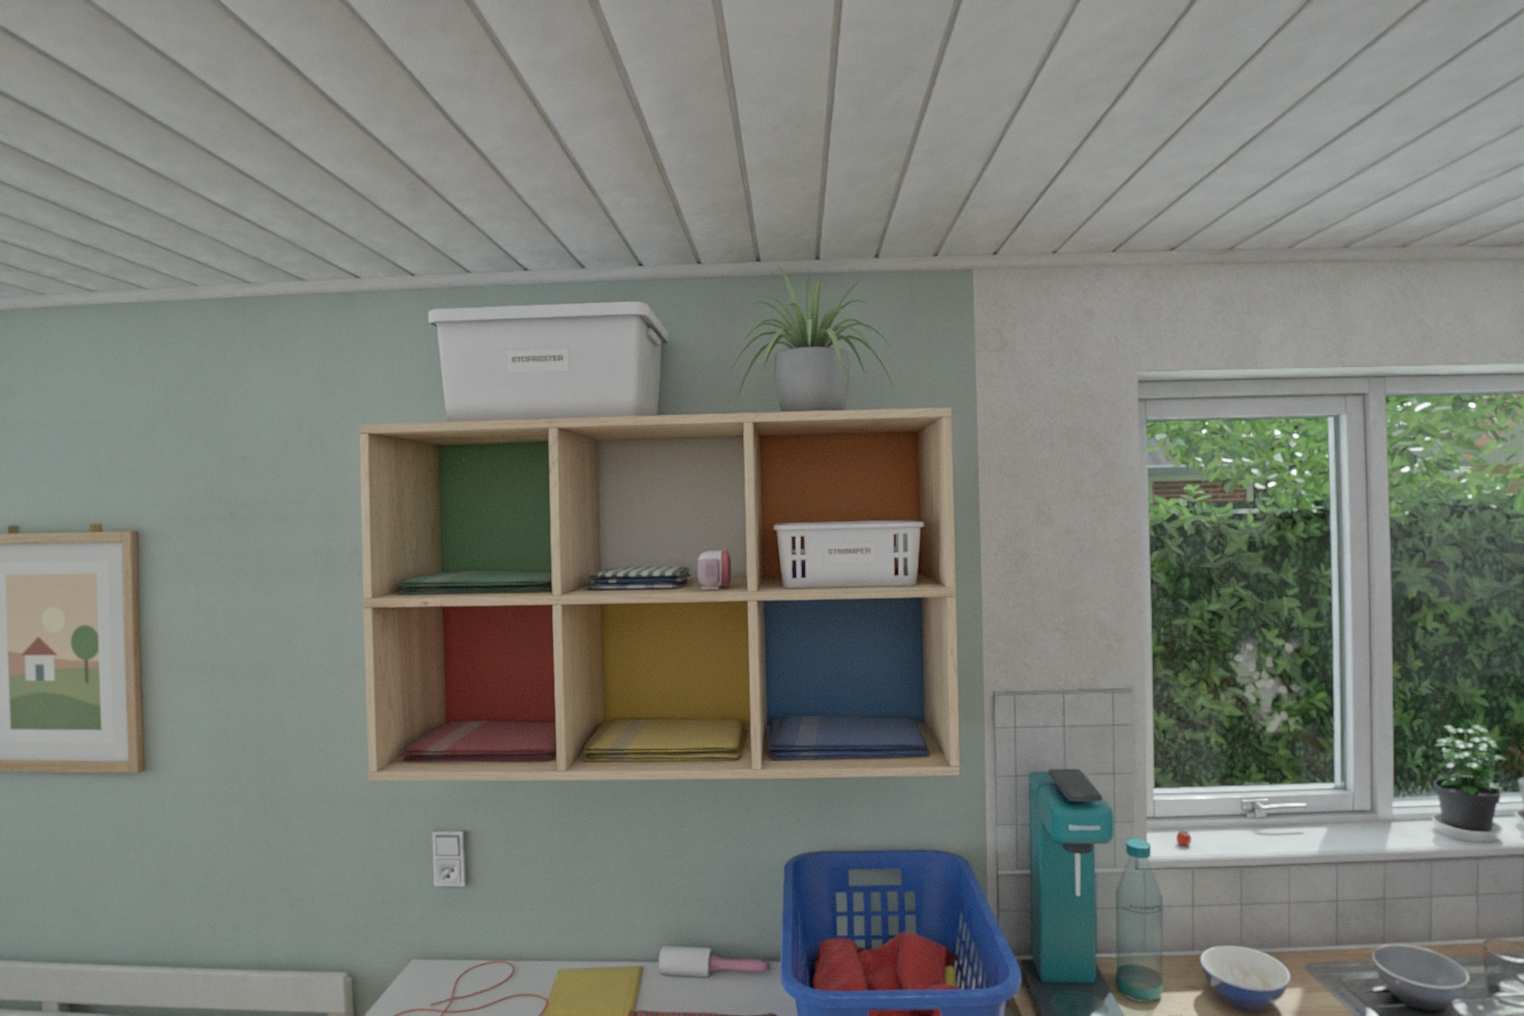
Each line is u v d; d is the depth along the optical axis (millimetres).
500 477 1688
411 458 1567
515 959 1694
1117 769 1646
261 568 1716
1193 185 1304
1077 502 1661
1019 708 1653
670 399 1689
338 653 1709
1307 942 1631
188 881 1718
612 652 1678
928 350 1672
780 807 1677
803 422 1415
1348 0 796
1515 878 1617
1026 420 1665
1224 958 1543
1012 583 1664
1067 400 1662
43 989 1667
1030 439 1664
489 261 1610
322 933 1708
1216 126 1080
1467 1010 1408
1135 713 1654
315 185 1206
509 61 899
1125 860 1644
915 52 892
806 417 1380
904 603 1659
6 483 1737
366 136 1054
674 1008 1513
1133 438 1657
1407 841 1663
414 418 1707
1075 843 1410
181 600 1722
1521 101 1004
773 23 832
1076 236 1539
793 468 1668
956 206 1371
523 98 971
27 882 1731
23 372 1737
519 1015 1496
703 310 1688
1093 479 1660
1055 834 1412
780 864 1676
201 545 1721
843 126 1068
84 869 1726
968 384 1669
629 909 1686
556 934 1691
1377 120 1061
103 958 1724
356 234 1426
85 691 1715
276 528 1715
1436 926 1622
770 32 848
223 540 1719
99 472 1729
